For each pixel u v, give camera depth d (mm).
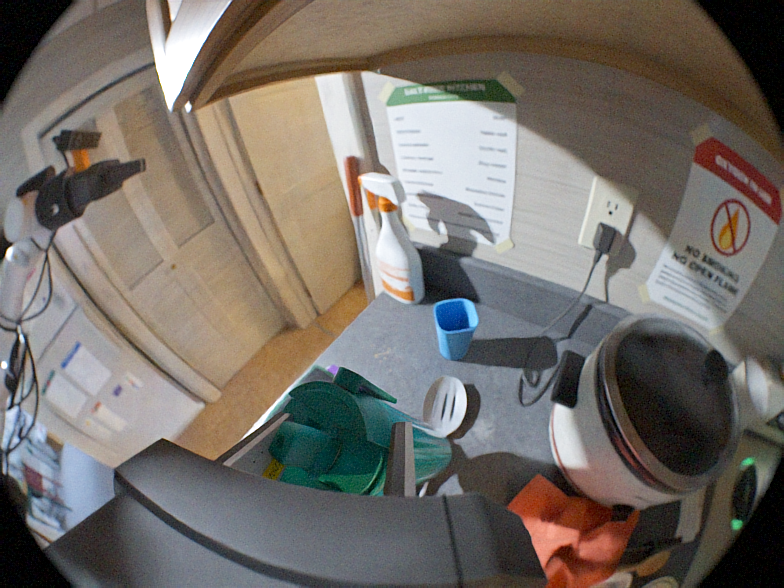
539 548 154
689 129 78
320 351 1611
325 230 1599
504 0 76
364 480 92
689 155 98
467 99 263
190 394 1250
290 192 1282
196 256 1120
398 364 432
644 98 106
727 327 121
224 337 1417
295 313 1665
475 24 140
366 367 439
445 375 399
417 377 407
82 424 504
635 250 233
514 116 243
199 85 114
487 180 337
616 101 138
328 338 1682
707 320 159
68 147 79
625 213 215
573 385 227
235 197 1062
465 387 376
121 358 775
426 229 486
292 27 107
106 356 692
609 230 235
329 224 1610
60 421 364
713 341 153
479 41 185
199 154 894
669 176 139
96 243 603
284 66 201
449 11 112
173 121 716
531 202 314
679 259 177
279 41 127
